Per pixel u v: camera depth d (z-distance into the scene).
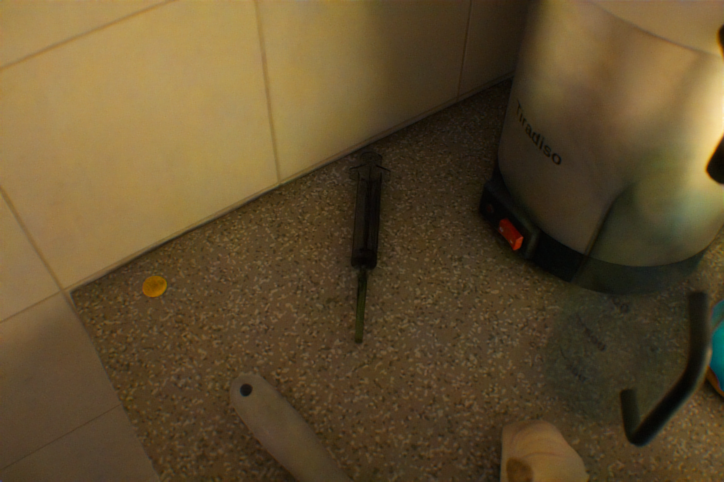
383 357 0.470
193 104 0.456
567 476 0.365
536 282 0.511
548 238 0.479
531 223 0.483
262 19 0.442
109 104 0.413
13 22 0.336
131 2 0.374
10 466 0.606
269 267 0.516
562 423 0.439
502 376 0.461
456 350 0.474
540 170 0.450
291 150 0.551
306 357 0.469
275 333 0.480
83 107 0.402
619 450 0.426
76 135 0.412
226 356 0.467
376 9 0.498
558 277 0.499
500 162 0.516
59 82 0.379
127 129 0.435
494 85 0.657
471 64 0.619
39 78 0.369
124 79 0.407
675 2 0.306
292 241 0.532
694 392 0.303
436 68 0.592
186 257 0.521
